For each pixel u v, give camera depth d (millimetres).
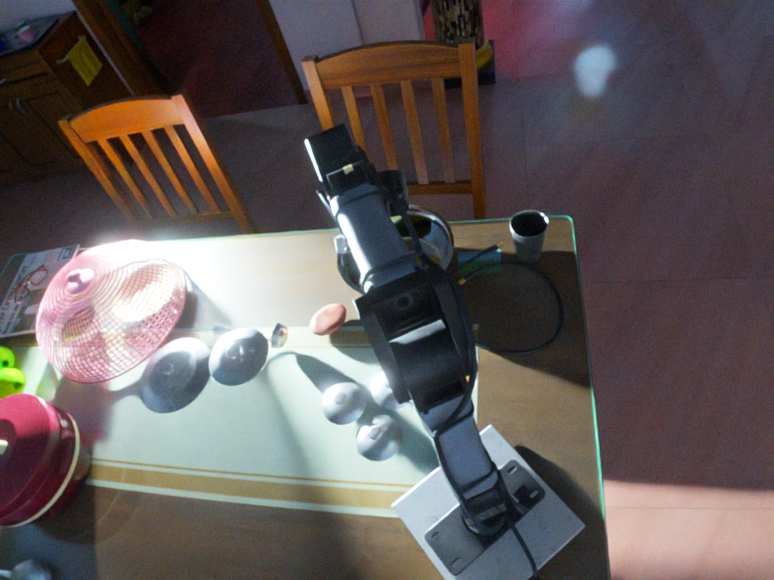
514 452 780
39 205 2932
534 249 943
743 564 1219
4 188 3173
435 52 1117
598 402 1555
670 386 1531
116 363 1021
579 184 2081
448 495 765
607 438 1487
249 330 795
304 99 2846
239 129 2877
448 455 553
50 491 822
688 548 1273
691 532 1293
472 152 1300
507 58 2714
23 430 829
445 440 536
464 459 565
